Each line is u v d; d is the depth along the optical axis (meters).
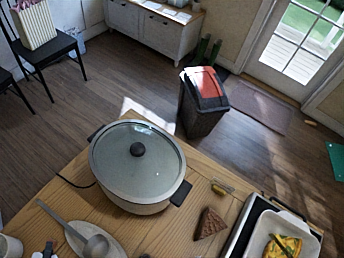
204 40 2.088
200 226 0.633
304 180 1.677
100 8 2.225
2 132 1.509
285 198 1.558
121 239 0.603
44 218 0.597
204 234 0.586
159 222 0.649
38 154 1.462
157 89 2.026
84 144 1.571
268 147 1.821
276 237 0.578
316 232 0.636
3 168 1.353
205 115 1.384
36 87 1.819
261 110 2.070
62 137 1.574
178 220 0.661
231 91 2.173
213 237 0.645
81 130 1.636
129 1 1.923
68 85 1.888
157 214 0.662
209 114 1.390
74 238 0.578
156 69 2.196
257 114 2.028
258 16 1.778
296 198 1.571
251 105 2.089
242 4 1.800
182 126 1.811
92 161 0.540
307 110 2.117
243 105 2.070
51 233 0.577
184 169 0.569
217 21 2.053
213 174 0.774
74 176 0.690
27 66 1.840
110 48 2.292
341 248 1.368
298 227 0.587
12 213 1.201
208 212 0.626
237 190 0.751
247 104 2.085
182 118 1.819
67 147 1.534
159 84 2.071
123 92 1.937
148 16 1.944
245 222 0.625
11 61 1.677
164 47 2.114
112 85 1.968
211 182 0.730
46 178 1.374
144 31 2.115
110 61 2.163
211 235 0.648
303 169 1.740
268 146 1.827
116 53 2.255
